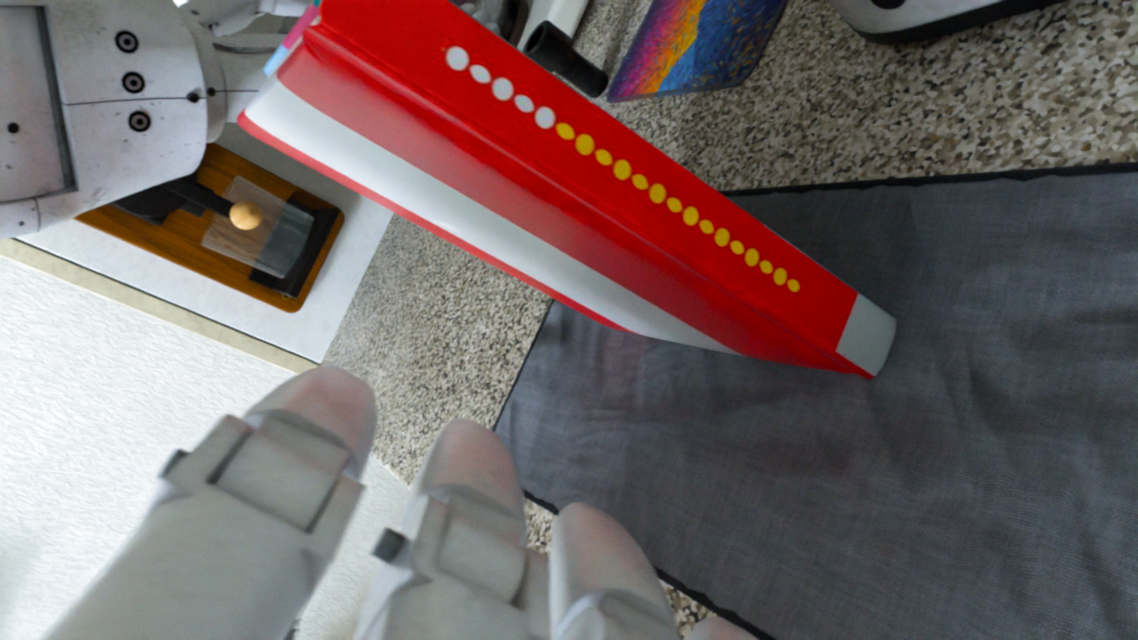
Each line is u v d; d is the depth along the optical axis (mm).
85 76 287
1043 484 208
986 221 256
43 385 1134
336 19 167
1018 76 272
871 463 251
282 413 77
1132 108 234
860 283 287
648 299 278
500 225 263
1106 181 229
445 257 652
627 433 358
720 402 319
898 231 283
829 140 336
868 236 293
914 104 305
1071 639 188
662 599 87
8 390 1113
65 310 1139
